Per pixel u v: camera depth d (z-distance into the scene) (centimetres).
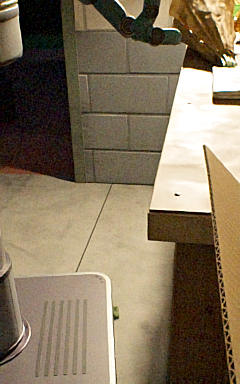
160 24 216.1
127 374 145.3
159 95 232.6
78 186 260.4
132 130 244.1
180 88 92.4
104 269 192.9
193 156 62.8
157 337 158.6
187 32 115.2
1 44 78.0
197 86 93.3
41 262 198.5
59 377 109.4
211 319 58.0
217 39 106.4
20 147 314.6
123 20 85.9
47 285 139.4
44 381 108.5
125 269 192.4
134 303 174.0
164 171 59.0
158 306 172.1
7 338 113.7
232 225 31.6
